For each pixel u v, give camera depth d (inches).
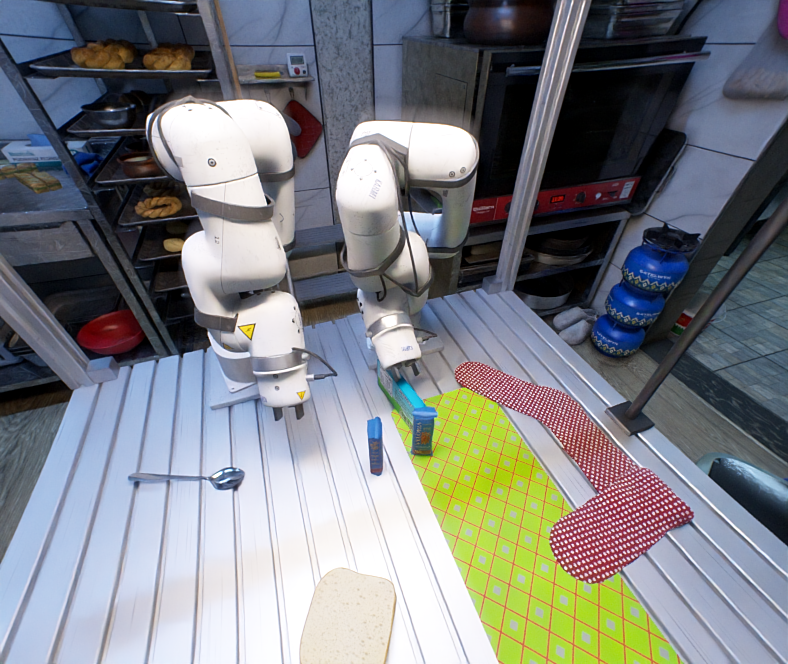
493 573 19.87
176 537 21.24
